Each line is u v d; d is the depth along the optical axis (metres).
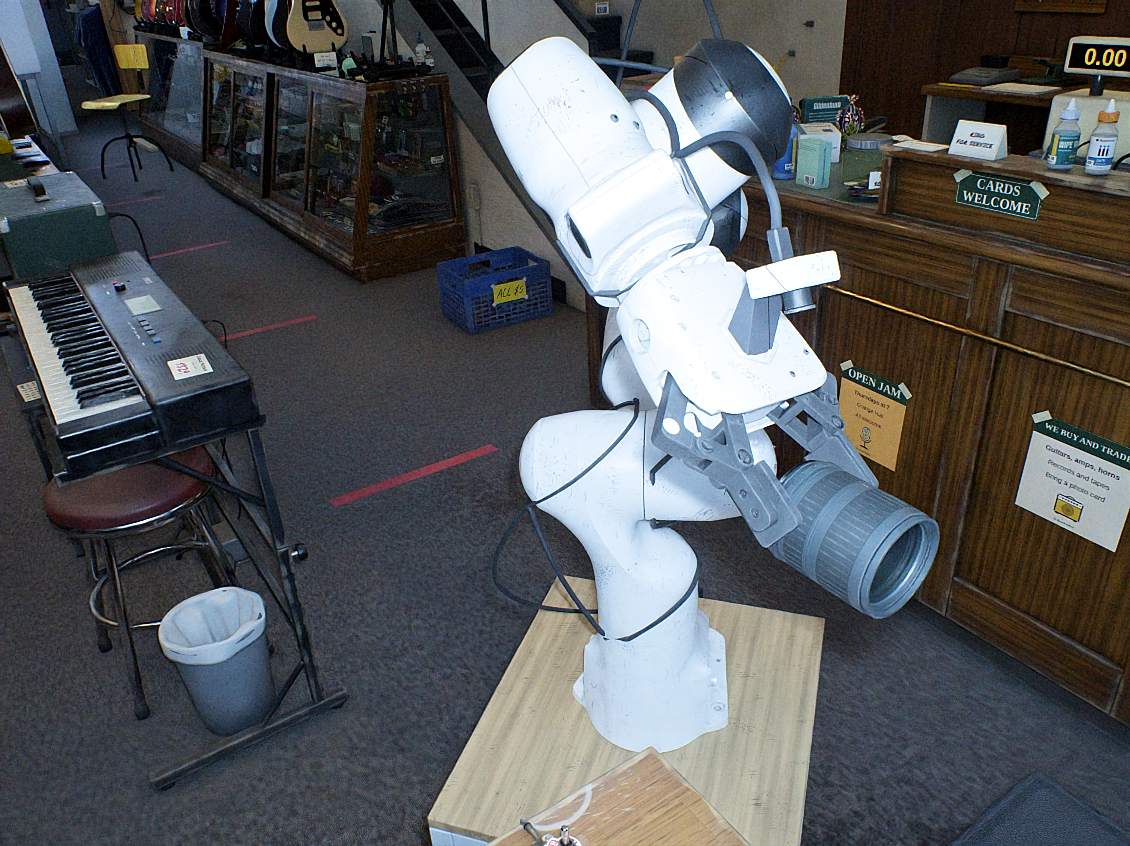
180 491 1.791
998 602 1.798
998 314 1.605
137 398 1.458
